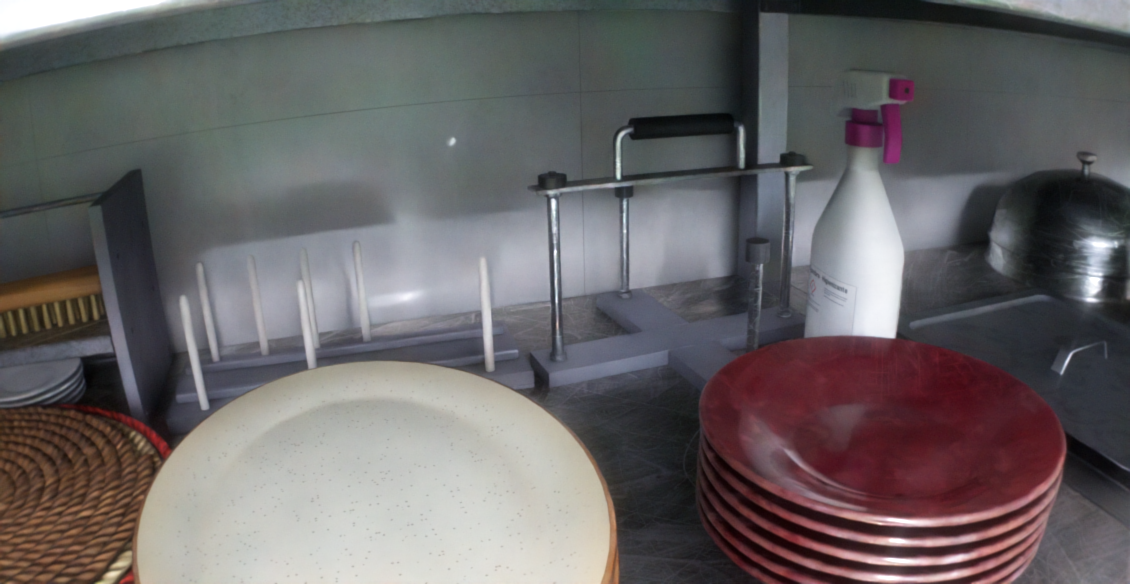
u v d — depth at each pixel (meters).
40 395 0.598
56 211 0.702
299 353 0.706
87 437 0.487
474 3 0.756
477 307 0.898
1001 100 1.061
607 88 0.864
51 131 0.674
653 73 0.875
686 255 0.964
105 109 0.690
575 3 0.788
